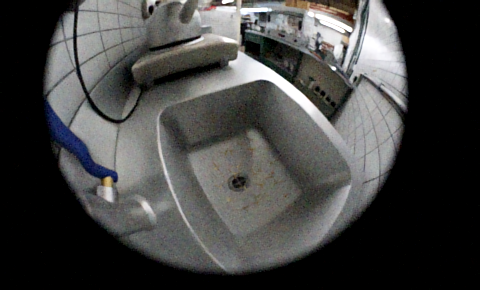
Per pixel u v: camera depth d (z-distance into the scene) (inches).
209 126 9.76
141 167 2.53
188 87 7.62
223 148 10.02
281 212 2.83
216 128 10.60
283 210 2.98
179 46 7.95
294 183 5.38
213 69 9.89
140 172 2.29
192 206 2.33
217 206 4.51
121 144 2.98
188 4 5.16
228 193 5.80
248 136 10.90
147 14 9.75
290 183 5.56
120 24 4.00
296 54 42.90
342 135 7.44
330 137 3.54
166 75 8.05
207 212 2.85
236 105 9.57
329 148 3.31
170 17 5.91
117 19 3.13
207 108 8.03
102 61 2.69
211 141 10.65
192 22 7.66
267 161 8.45
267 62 49.45
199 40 9.52
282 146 8.78
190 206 2.20
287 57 49.84
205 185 6.43
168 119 6.45
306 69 31.84
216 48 8.76
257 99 10.52
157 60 6.74
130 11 5.00
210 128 10.08
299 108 6.33
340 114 14.07
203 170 7.81
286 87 8.00
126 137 3.51
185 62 8.23
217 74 9.14
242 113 11.06
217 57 9.42
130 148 3.09
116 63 4.85
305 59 30.64
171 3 5.39
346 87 14.45
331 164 2.66
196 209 2.33
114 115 3.63
